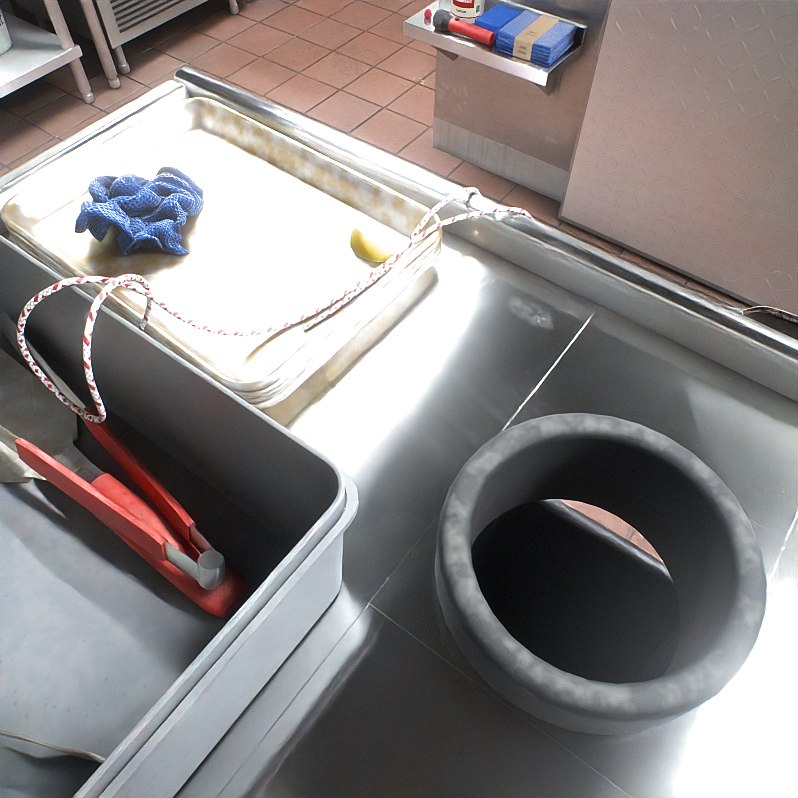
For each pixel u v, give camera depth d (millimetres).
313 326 526
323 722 382
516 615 1004
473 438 493
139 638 405
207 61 2538
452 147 2162
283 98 2385
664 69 1507
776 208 1562
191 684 282
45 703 383
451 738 377
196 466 472
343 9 2780
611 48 1548
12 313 526
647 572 729
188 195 593
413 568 435
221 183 631
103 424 454
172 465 475
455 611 380
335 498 350
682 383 522
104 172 631
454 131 2113
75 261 565
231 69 2503
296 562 312
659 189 1716
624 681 812
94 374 491
